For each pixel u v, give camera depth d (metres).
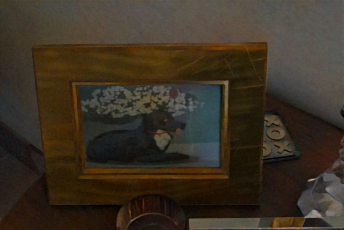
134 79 0.602
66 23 1.206
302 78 0.823
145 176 0.647
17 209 0.665
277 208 0.654
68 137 0.629
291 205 0.657
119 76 0.601
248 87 0.601
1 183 1.663
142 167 0.650
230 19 0.869
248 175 0.639
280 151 0.722
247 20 0.846
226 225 0.417
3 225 0.646
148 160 0.647
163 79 0.601
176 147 0.640
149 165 0.649
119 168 0.650
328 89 0.799
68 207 0.665
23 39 1.377
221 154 0.637
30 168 1.701
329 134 0.752
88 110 0.627
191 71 0.596
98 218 0.650
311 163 0.710
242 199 0.650
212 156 0.642
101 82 0.607
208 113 0.623
